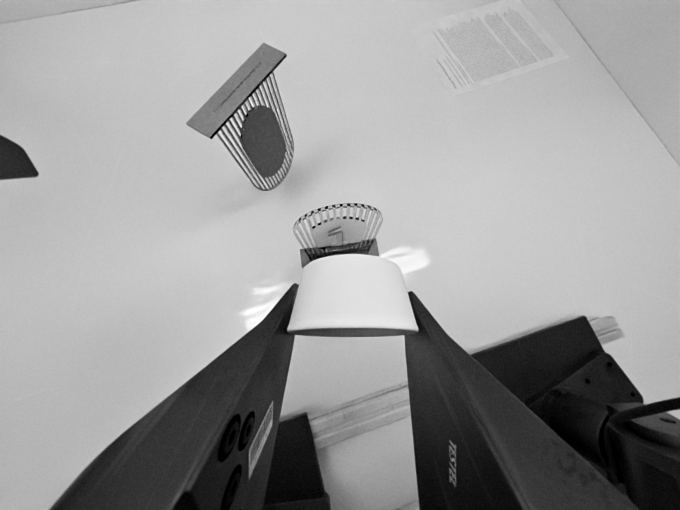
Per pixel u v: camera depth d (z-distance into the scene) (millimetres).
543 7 508
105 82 433
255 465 65
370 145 409
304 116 422
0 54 445
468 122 425
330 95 435
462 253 361
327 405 305
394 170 397
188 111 420
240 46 462
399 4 502
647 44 407
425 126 421
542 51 474
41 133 402
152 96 427
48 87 427
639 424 175
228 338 323
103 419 296
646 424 175
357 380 313
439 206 381
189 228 363
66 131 404
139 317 328
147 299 334
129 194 376
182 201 374
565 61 469
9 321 323
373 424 274
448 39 478
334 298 67
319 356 320
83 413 297
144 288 338
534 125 427
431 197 385
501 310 340
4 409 296
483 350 294
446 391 62
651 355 328
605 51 460
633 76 433
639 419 182
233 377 55
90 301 332
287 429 266
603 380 276
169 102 424
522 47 476
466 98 440
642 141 422
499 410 52
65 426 293
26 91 424
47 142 397
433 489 67
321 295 69
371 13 493
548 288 350
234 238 360
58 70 438
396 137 414
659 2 382
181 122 413
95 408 299
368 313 64
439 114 429
